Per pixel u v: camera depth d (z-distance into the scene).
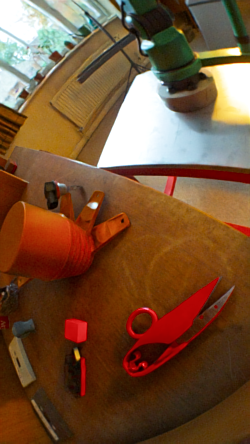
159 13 0.101
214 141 0.232
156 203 0.163
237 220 0.654
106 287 0.178
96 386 0.148
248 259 0.097
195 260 0.126
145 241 0.162
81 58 1.083
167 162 0.290
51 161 0.361
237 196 0.669
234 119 0.207
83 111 1.422
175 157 0.280
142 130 0.351
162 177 0.990
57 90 1.199
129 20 0.128
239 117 0.200
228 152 0.213
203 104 0.245
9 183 0.395
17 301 0.302
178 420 0.084
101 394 0.140
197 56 0.170
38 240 0.136
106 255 0.189
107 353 0.154
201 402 0.081
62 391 0.176
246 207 0.631
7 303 0.286
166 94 0.270
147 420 0.099
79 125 1.492
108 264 0.184
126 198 0.190
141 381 0.121
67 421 0.153
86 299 0.192
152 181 1.033
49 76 1.020
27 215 0.134
